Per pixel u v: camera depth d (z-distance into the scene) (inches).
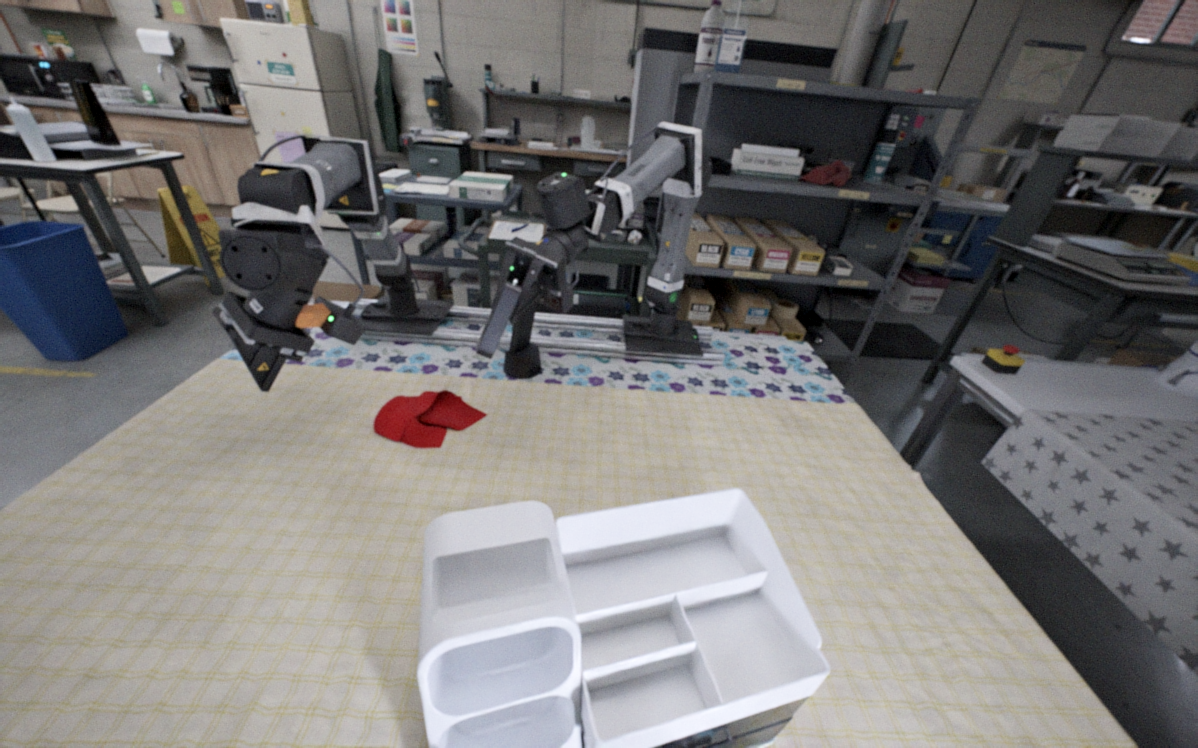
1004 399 51.45
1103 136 76.32
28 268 78.32
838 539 26.41
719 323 73.84
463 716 12.37
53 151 87.76
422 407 31.99
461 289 103.30
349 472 27.51
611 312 73.39
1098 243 79.23
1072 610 61.21
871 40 74.62
